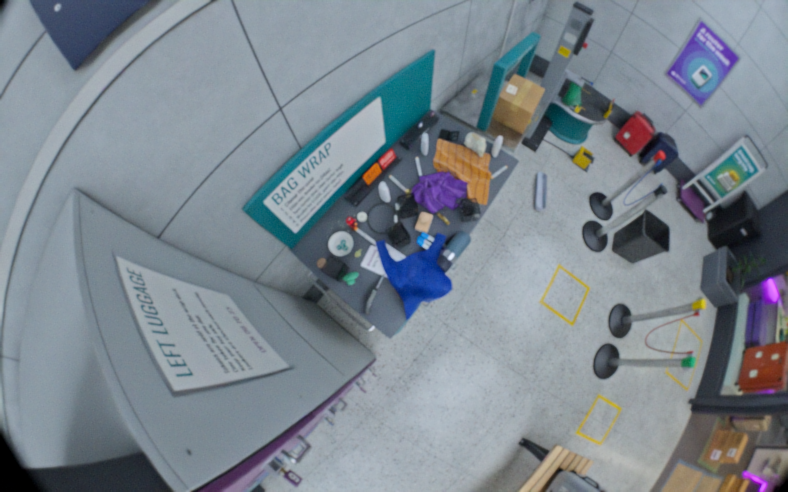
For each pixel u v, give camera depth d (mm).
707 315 1653
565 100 1966
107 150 292
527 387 1617
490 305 1892
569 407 1511
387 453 1427
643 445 1195
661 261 1977
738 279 1403
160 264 436
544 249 2067
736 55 764
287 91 670
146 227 473
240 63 485
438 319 1856
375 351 1760
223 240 777
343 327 1828
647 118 2144
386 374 1691
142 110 332
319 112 841
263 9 430
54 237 181
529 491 934
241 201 766
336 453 1410
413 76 1103
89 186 275
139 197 421
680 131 1988
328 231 1175
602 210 2171
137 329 232
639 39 1673
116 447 81
